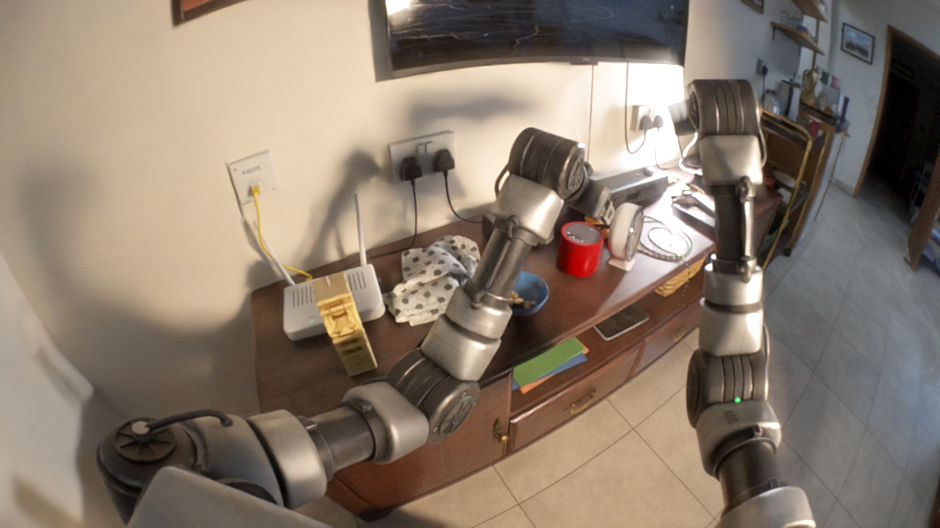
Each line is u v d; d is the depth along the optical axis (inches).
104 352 21.89
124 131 16.13
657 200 38.99
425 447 24.78
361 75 24.68
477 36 24.79
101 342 21.34
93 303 19.54
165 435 6.45
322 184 28.03
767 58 51.83
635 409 40.83
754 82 53.24
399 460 24.23
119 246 19.69
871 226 74.64
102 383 22.69
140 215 20.00
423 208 34.33
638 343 35.90
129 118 15.94
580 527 29.65
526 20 25.66
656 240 32.76
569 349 34.24
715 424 10.46
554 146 14.66
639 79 38.30
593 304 26.55
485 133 33.04
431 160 30.64
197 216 23.25
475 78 29.37
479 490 34.14
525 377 31.97
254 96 21.27
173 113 18.16
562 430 39.66
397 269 30.48
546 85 33.08
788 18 49.23
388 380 15.70
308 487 9.11
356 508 26.57
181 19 14.24
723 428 9.92
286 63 21.21
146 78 15.36
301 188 27.23
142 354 25.02
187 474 4.11
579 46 29.32
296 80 22.34
